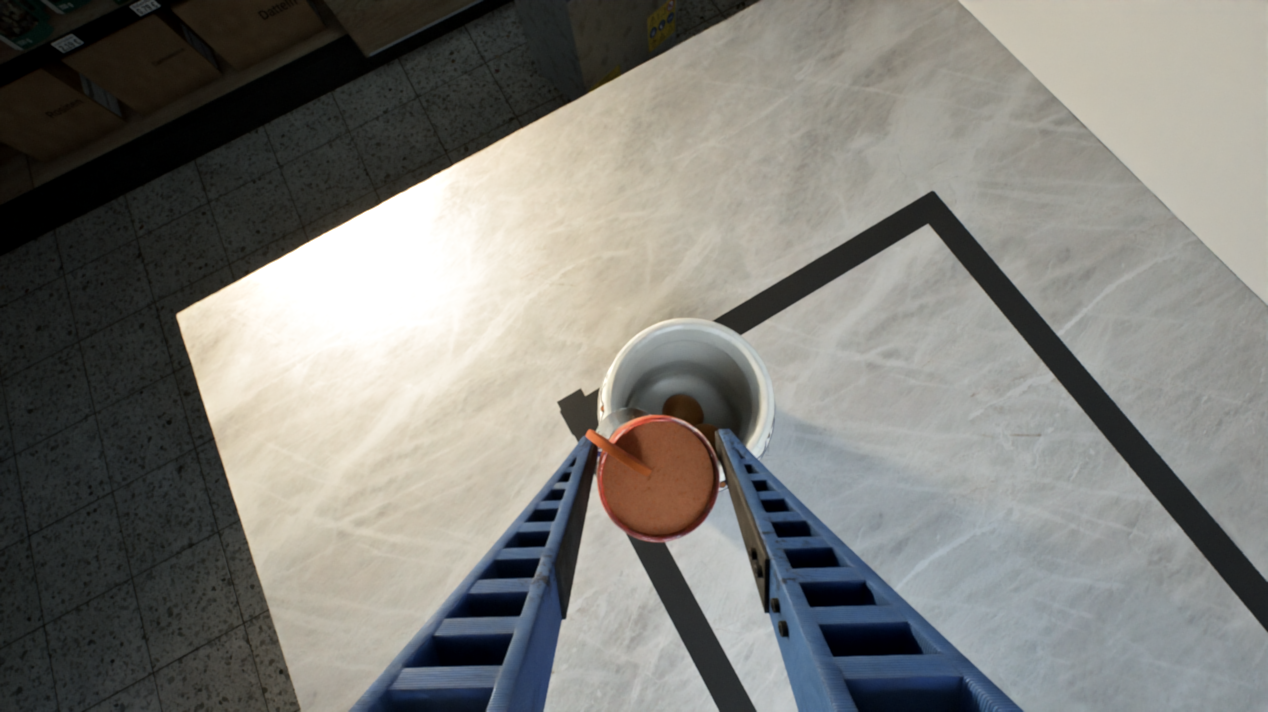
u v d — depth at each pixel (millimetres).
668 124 687
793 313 606
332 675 548
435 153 1701
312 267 678
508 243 662
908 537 535
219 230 1696
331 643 556
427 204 687
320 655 554
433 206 686
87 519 1480
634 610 539
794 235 631
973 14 689
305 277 675
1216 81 506
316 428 620
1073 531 523
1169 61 530
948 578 522
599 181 674
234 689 1329
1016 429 553
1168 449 535
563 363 615
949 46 681
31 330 1659
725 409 572
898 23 697
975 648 504
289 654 557
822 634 71
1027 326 579
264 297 672
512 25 1812
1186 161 561
